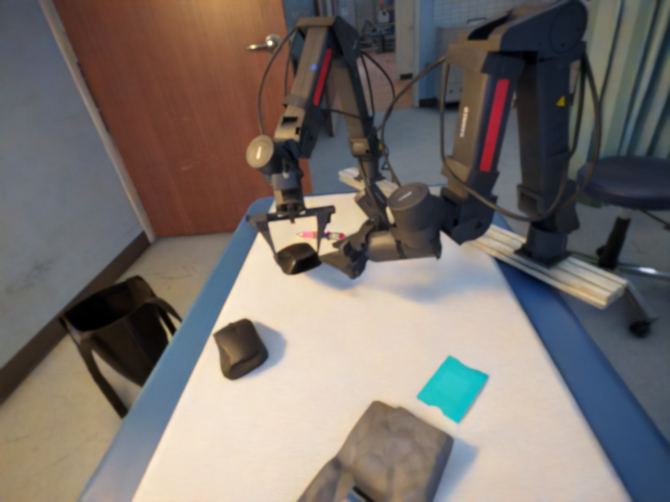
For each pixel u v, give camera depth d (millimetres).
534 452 403
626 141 1520
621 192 1141
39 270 1528
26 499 1031
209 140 1969
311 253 646
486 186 508
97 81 1832
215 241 2223
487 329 562
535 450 404
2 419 1275
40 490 1048
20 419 1266
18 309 1428
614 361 1196
